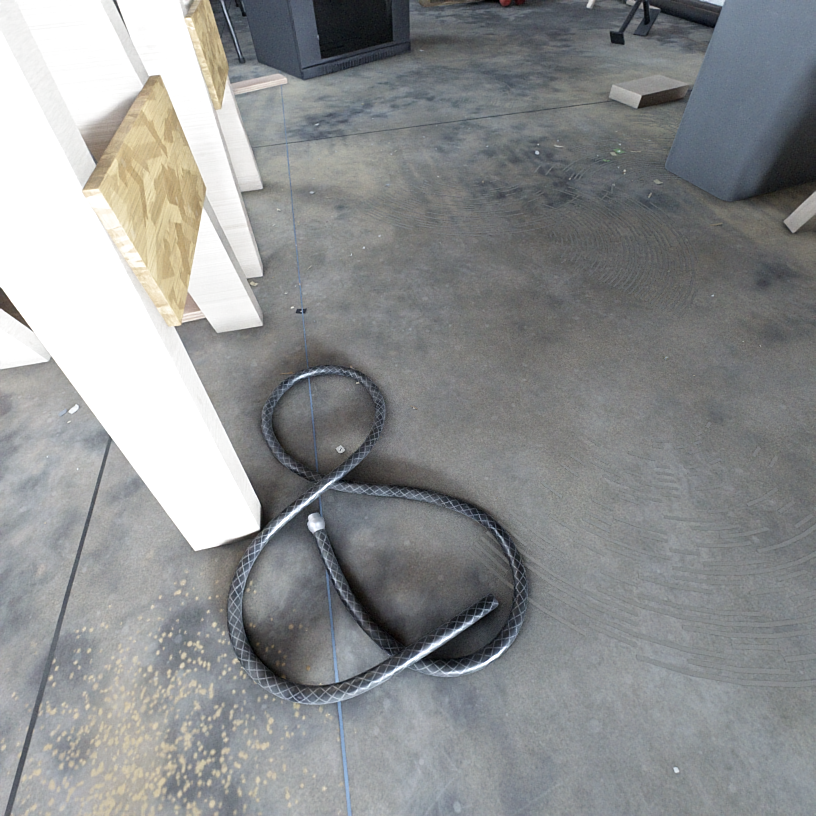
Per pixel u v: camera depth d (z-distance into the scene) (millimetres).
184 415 400
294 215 1051
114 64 396
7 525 563
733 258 853
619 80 1571
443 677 433
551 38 1997
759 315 746
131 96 422
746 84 870
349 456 575
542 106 1441
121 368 359
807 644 436
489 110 1442
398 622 467
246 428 645
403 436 622
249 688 435
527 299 804
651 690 418
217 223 602
